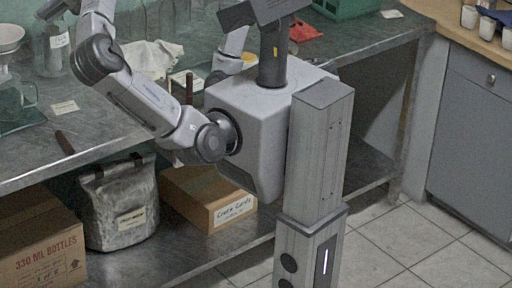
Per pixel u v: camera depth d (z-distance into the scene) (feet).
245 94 7.168
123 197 10.200
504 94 10.870
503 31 10.638
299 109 6.927
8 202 9.903
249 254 11.670
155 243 10.760
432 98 11.847
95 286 10.091
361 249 11.845
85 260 9.986
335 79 7.439
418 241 12.026
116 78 6.453
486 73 10.992
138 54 9.900
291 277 7.732
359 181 11.984
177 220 11.140
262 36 7.119
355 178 12.036
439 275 11.474
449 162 12.006
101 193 10.097
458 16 11.411
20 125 8.598
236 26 7.018
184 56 9.975
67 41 9.353
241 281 11.239
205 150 6.908
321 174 7.185
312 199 7.247
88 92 9.256
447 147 11.946
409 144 12.487
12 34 8.426
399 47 12.026
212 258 10.585
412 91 11.586
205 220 10.852
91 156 8.462
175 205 11.275
